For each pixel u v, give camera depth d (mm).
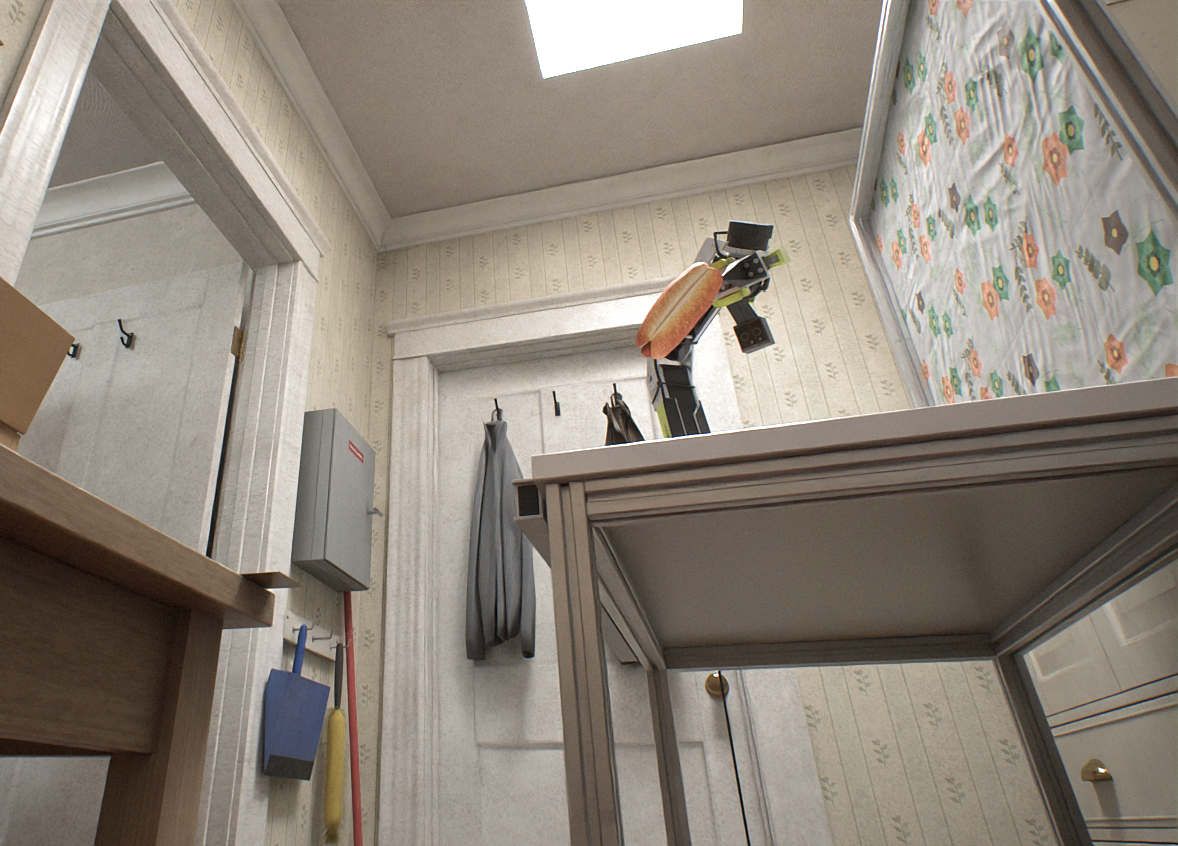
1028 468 635
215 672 622
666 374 1422
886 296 1673
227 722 1753
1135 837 1469
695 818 2043
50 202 3115
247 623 648
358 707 2348
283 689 1811
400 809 2162
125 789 550
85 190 3058
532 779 2201
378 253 3227
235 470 2085
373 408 2861
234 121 2098
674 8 2562
